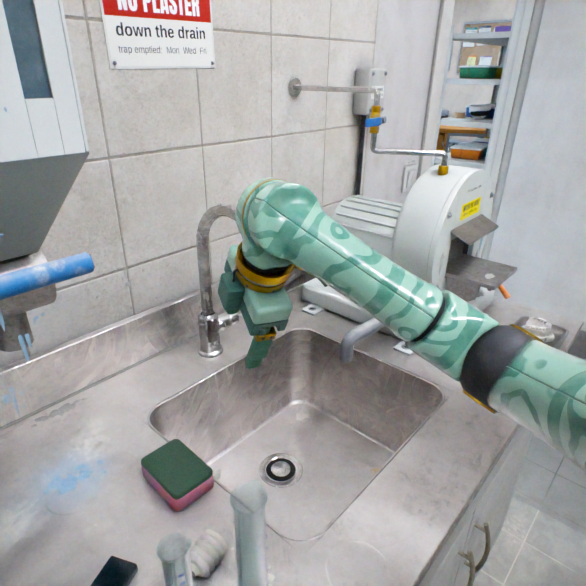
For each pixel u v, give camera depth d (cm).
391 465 69.3
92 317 83.9
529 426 37.5
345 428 105.1
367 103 118.9
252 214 45.4
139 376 89.2
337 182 127.6
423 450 72.1
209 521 60.6
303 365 109.7
